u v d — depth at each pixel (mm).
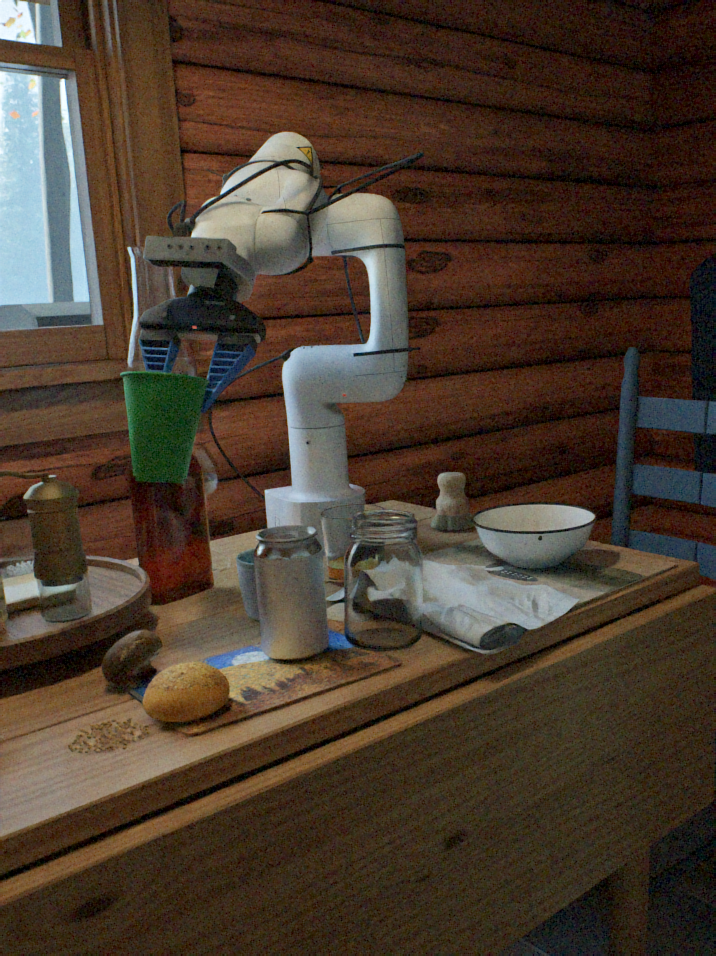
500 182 2273
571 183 2458
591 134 2476
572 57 2402
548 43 2332
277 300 1887
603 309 2605
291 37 1826
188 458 961
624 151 2567
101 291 1683
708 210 2546
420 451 2213
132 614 1001
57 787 723
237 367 1008
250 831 766
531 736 1000
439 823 919
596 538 2700
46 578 956
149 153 1639
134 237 1659
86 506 1694
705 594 1209
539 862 1038
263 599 933
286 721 822
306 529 964
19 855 666
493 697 950
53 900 658
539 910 1049
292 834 796
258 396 1925
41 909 652
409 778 883
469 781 941
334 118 1914
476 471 2326
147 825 721
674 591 1208
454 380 2261
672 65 2578
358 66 1946
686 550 1806
